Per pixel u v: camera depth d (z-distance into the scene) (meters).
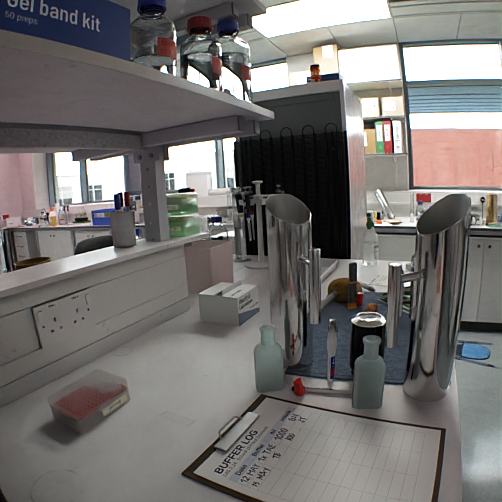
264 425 0.514
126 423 0.529
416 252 0.504
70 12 0.362
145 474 0.414
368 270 1.424
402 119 3.052
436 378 0.511
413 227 2.670
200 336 0.884
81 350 0.726
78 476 0.398
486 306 2.528
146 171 0.977
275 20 2.652
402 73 3.361
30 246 5.438
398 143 3.000
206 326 0.948
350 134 1.664
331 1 2.290
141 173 0.987
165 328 0.944
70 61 0.347
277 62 4.034
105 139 0.816
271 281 0.679
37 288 0.629
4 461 0.403
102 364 0.737
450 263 0.460
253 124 0.853
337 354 0.732
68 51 0.338
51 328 0.648
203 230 3.605
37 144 0.648
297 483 0.387
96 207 5.290
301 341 0.677
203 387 0.644
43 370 0.634
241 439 0.483
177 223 1.134
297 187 1.770
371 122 3.274
